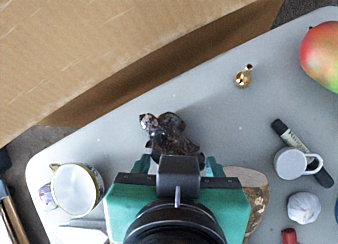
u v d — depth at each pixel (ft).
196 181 0.474
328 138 0.919
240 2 0.475
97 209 1.207
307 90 0.962
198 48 1.405
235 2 0.471
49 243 4.122
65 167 1.129
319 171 0.863
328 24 0.735
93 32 0.436
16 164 4.487
